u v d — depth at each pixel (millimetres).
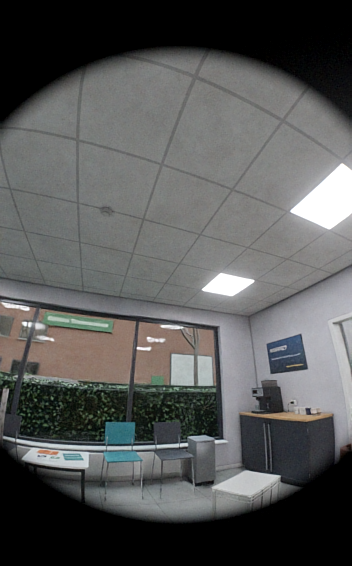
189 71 947
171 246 2345
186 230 2106
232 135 1270
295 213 1845
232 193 1693
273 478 1658
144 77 975
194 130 1251
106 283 3193
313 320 3013
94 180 1588
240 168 1486
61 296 3295
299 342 3159
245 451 3020
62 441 2538
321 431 2236
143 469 2570
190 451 2693
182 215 1925
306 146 1291
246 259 2554
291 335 3349
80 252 2468
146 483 2459
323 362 2720
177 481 2562
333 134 1181
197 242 2275
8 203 1751
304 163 1408
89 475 2318
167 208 1853
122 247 2374
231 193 1693
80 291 3443
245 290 3343
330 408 2453
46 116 1124
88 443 2639
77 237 2218
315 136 1218
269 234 2133
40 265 2736
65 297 3312
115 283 3188
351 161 1335
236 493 1429
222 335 4049
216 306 3997
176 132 1265
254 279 3009
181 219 1971
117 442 2544
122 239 2247
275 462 2450
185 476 2746
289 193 1661
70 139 1282
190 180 1593
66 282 3182
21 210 1840
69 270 2852
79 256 2544
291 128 1194
